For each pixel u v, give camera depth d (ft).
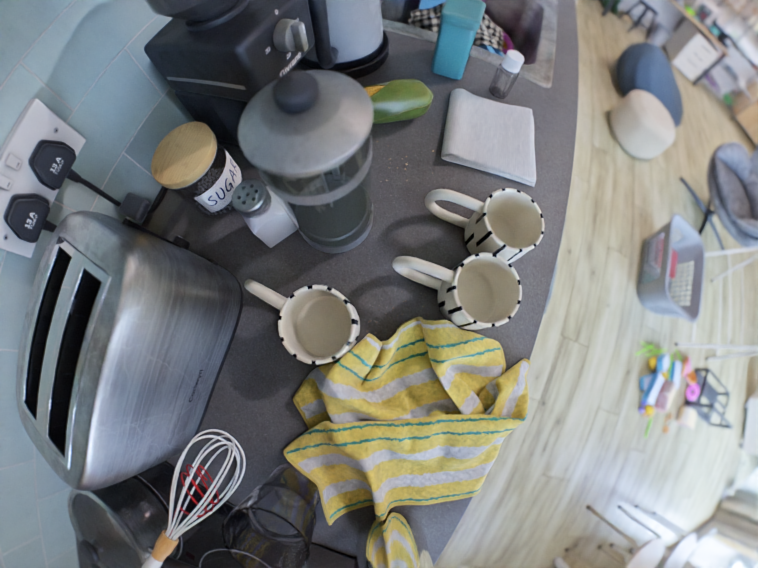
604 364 4.041
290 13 0.683
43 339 0.532
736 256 4.564
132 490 0.864
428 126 1.315
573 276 4.295
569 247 4.383
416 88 1.134
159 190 1.228
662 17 5.264
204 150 0.877
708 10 2.986
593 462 3.735
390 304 1.158
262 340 1.121
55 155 0.512
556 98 1.396
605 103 5.103
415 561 0.686
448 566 3.414
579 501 3.604
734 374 3.974
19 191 0.451
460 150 1.236
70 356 0.531
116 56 0.635
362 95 0.602
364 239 1.203
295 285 1.163
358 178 0.723
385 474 0.997
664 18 5.233
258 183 0.904
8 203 0.414
